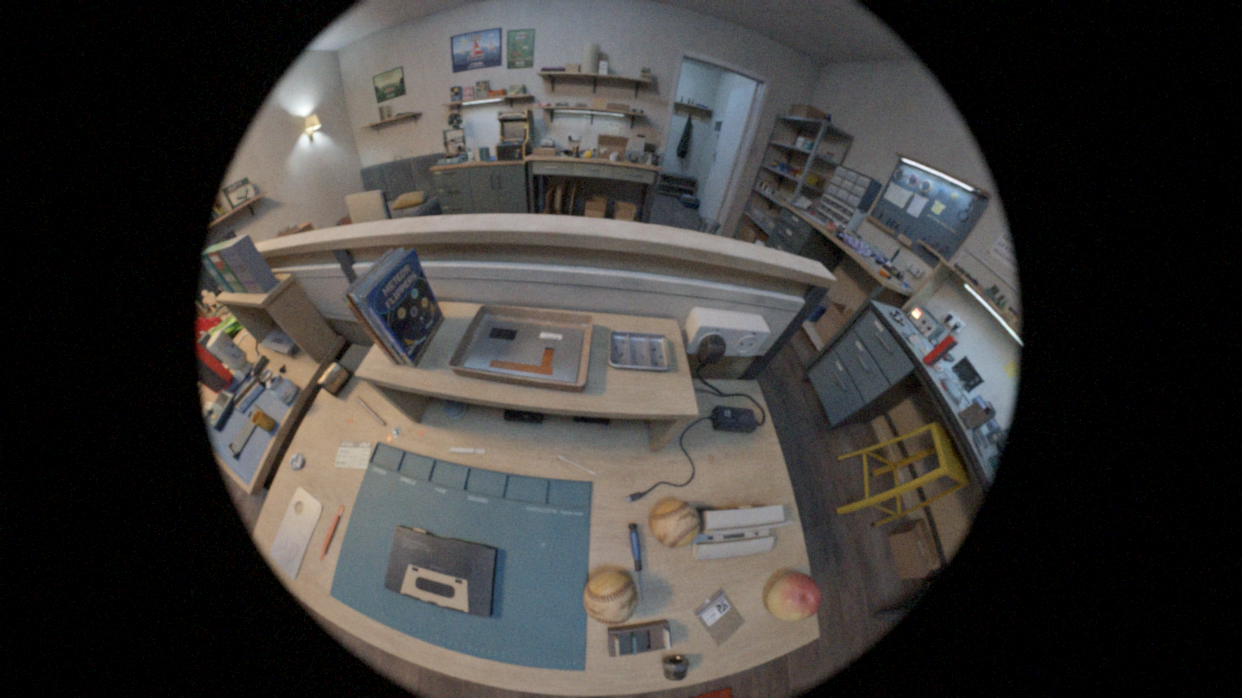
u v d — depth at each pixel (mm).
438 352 295
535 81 1759
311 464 258
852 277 1545
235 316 256
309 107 1017
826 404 1204
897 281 977
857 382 1000
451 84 1648
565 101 1937
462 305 364
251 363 305
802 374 1532
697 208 3935
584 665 162
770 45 1302
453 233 285
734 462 399
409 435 360
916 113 647
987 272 470
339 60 1017
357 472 284
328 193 1710
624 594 204
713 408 468
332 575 152
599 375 303
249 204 805
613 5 1207
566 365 303
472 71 1589
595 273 339
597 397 281
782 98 1691
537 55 1559
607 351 331
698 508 340
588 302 378
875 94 900
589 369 308
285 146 964
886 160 1030
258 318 332
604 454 398
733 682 355
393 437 349
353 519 228
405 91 1574
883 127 956
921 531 532
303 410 332
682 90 3121
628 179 2076
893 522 723
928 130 616
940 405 521
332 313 393
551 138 2227
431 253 318
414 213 1963
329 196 1737
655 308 385
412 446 348
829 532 775
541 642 180
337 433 317
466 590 206
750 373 532
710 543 281
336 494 244
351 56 1048
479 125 2039
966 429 381
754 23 1103
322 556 164
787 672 335
